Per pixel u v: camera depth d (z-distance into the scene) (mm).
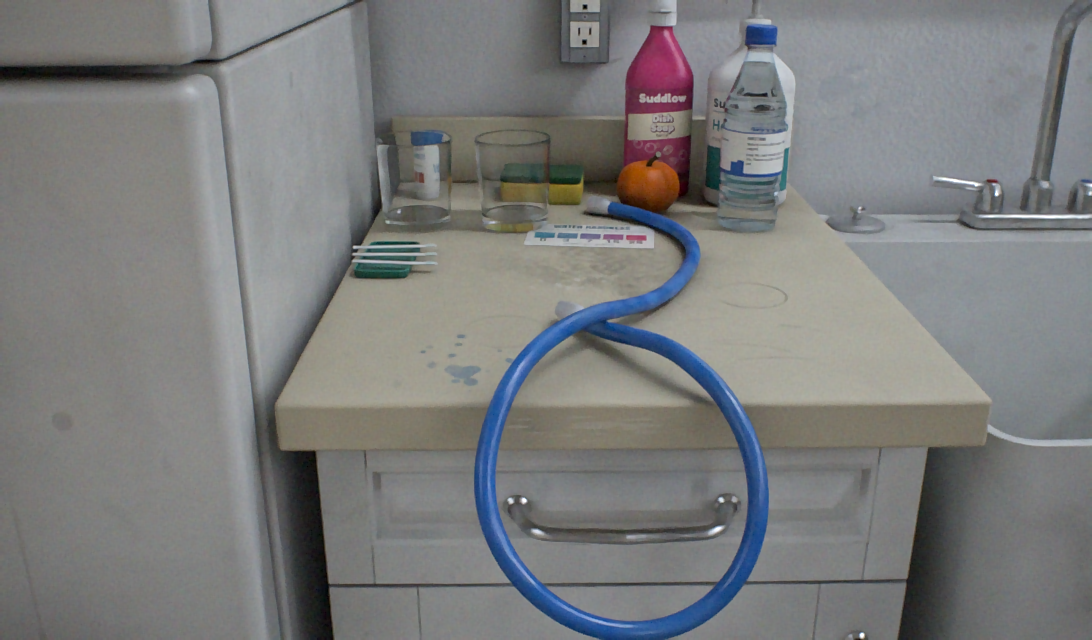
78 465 659
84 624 704
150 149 587
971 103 1236
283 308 774
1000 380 1208
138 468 660
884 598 794
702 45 1207
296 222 816
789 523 778
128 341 629
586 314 735
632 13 1193
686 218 1095
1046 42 1211
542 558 776
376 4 1185
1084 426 1228
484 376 715
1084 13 1092
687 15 1195
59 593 694
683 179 1169
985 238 1166
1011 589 755
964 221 1218
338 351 755
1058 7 1197
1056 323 1188
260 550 705
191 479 664
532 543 772
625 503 761
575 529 722
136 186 594
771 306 845
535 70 1215
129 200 597
